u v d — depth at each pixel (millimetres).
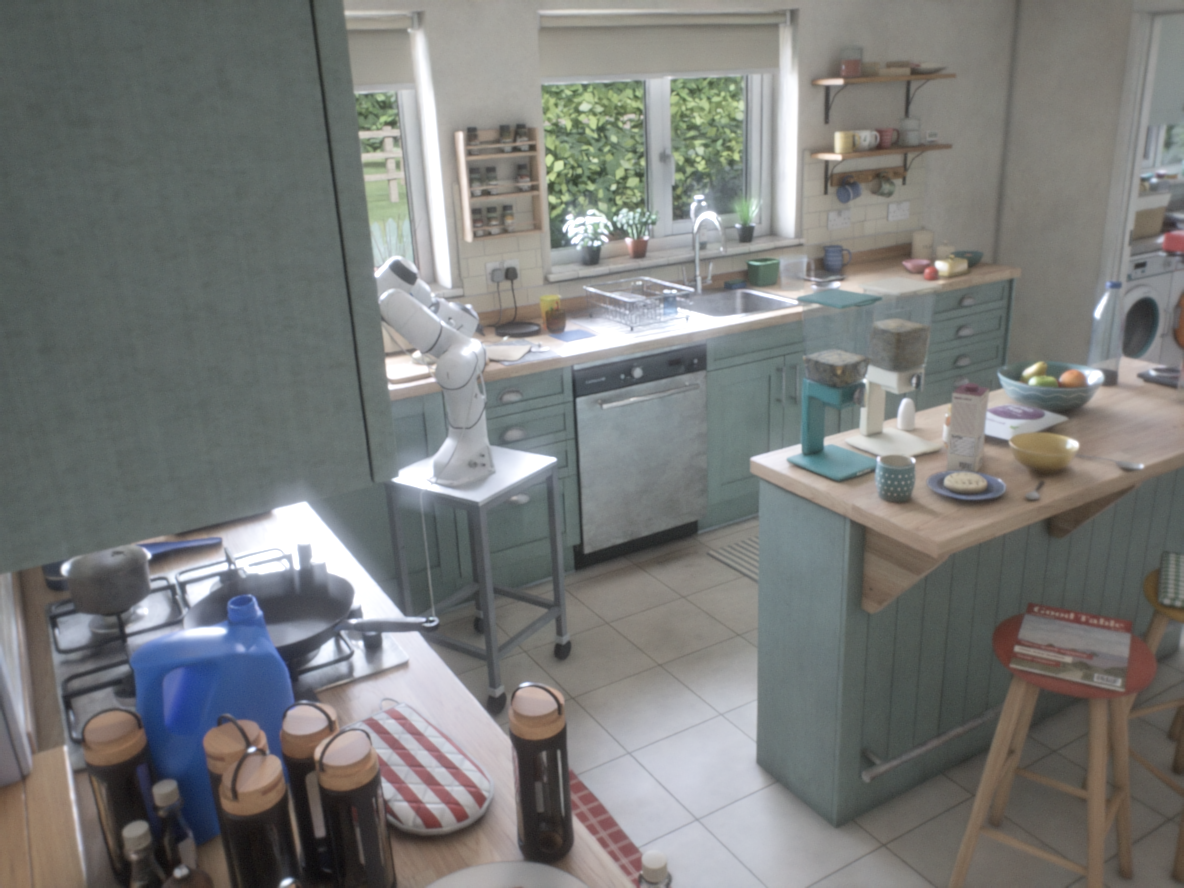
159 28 513
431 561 3533
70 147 507
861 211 4891
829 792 2536
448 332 2939
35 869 1214
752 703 3070
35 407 531
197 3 519
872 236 4975
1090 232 4987
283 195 567
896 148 4697
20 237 507
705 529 4240
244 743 1137
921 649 2528
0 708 1337
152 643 1239
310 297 590
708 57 4316
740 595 3711
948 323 4582
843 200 4720
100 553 1870
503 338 3810
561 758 1192
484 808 1306
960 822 2549
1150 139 6244
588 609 3661
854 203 4854
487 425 3491
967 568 2535
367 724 1479
